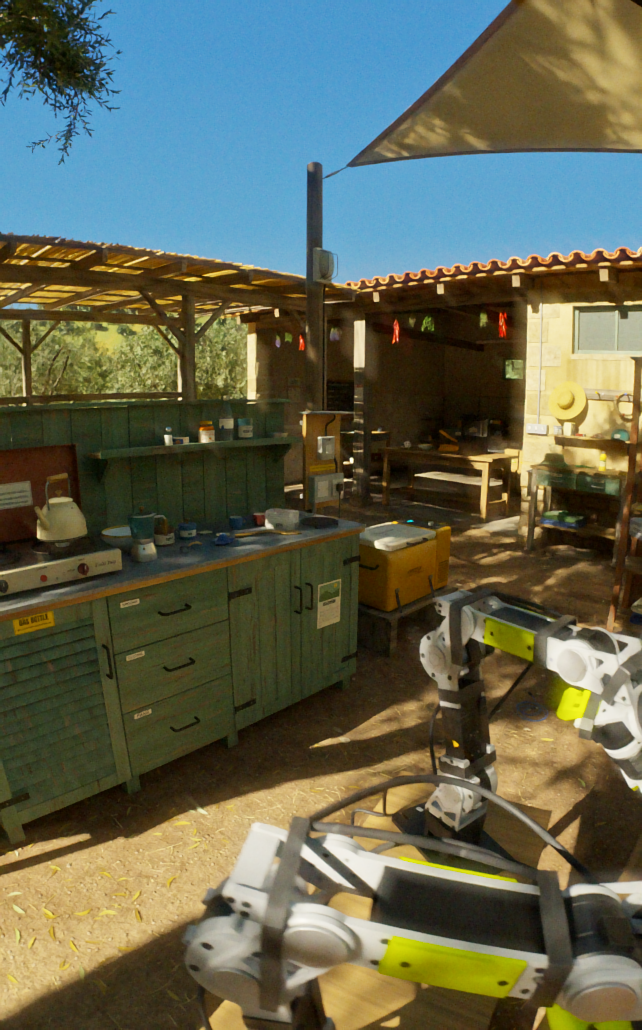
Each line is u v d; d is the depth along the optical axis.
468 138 1.892
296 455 9.642
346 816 1.827
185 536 2.252
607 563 4.862
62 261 3.812
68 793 1.677
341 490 2.926
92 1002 1.072
